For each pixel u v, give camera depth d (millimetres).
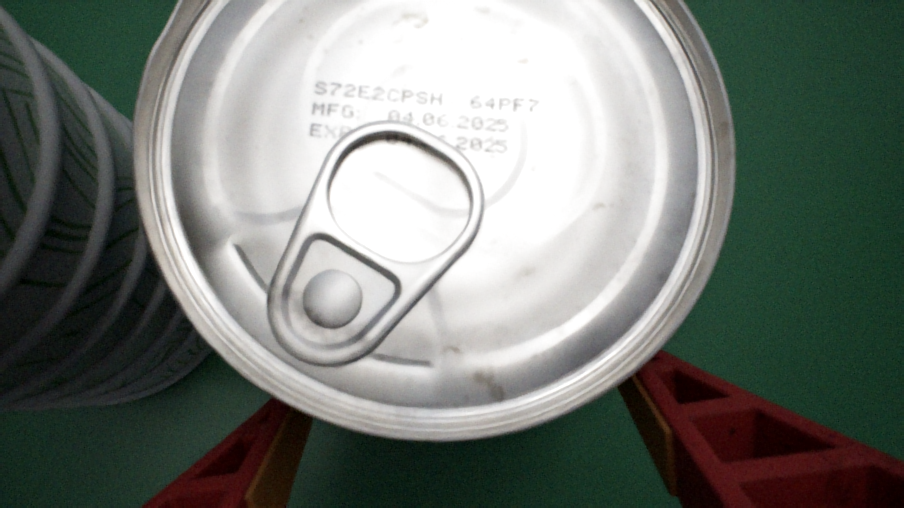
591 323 84
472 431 79
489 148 90
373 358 82
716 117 90
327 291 82
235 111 88
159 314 147
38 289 102
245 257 84
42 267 101
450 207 87
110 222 112
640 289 85
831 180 209
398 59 92
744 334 197
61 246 104
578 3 94
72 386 134
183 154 86
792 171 209
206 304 82
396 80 91
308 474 182
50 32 207
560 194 88
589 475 185
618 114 91
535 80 92
